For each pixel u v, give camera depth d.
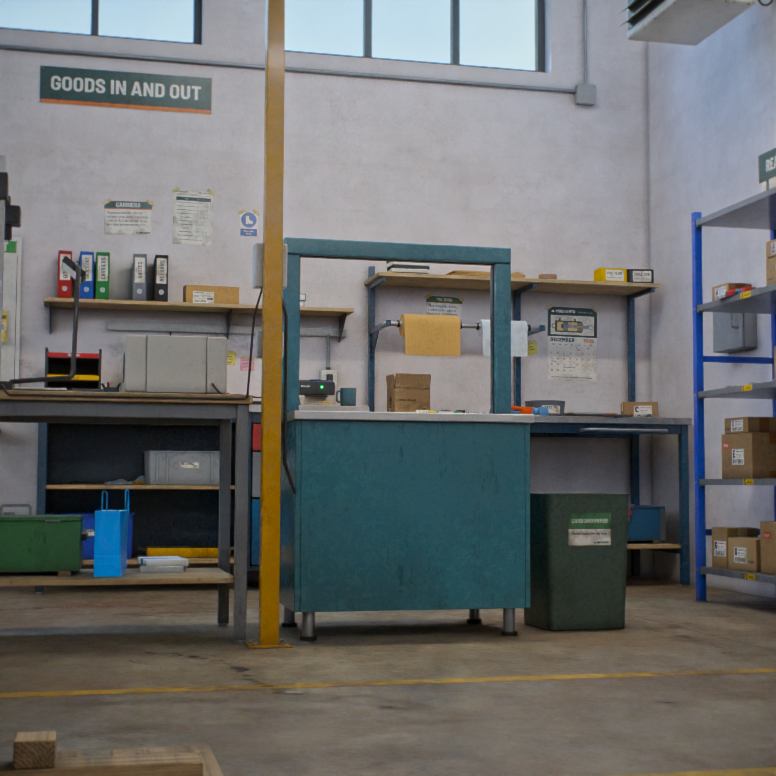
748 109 6.463
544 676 3.615
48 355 6.355
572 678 3.580
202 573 4.532
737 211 5.705
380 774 2.400
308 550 4.393
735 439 5.728
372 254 4.752
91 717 2.965
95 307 6.763
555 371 7.385
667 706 3.143
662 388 7.358
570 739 2.734
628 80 7.613
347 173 7.181
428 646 4.271
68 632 4.622
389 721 2.931
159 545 6.780
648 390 7.511
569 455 7.372
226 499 4.858
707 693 3.340
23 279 6.740
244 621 4.327
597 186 7.523
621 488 7.431
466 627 4.834
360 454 4.457
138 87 6.941
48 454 6.586
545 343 7.384
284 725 2.878
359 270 7.160
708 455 6.801
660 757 2.559
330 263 7.125
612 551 4.797
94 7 7.021
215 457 6.466
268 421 4.290
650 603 5.823
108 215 6.863
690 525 6.986
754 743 2.700
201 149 7.002
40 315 6.748
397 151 7.257
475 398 7.265
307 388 6.723
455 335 6.748
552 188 7.457
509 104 7.430
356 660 3.929
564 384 7.394
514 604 4.548
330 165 7.162
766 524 5.452
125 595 6.122
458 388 7.246
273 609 4.253
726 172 6.672
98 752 2.584
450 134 7.336
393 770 2.434
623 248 7.534
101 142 6.881
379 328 6.869
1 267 4.252
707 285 6.851
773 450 5.621
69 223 6.814
